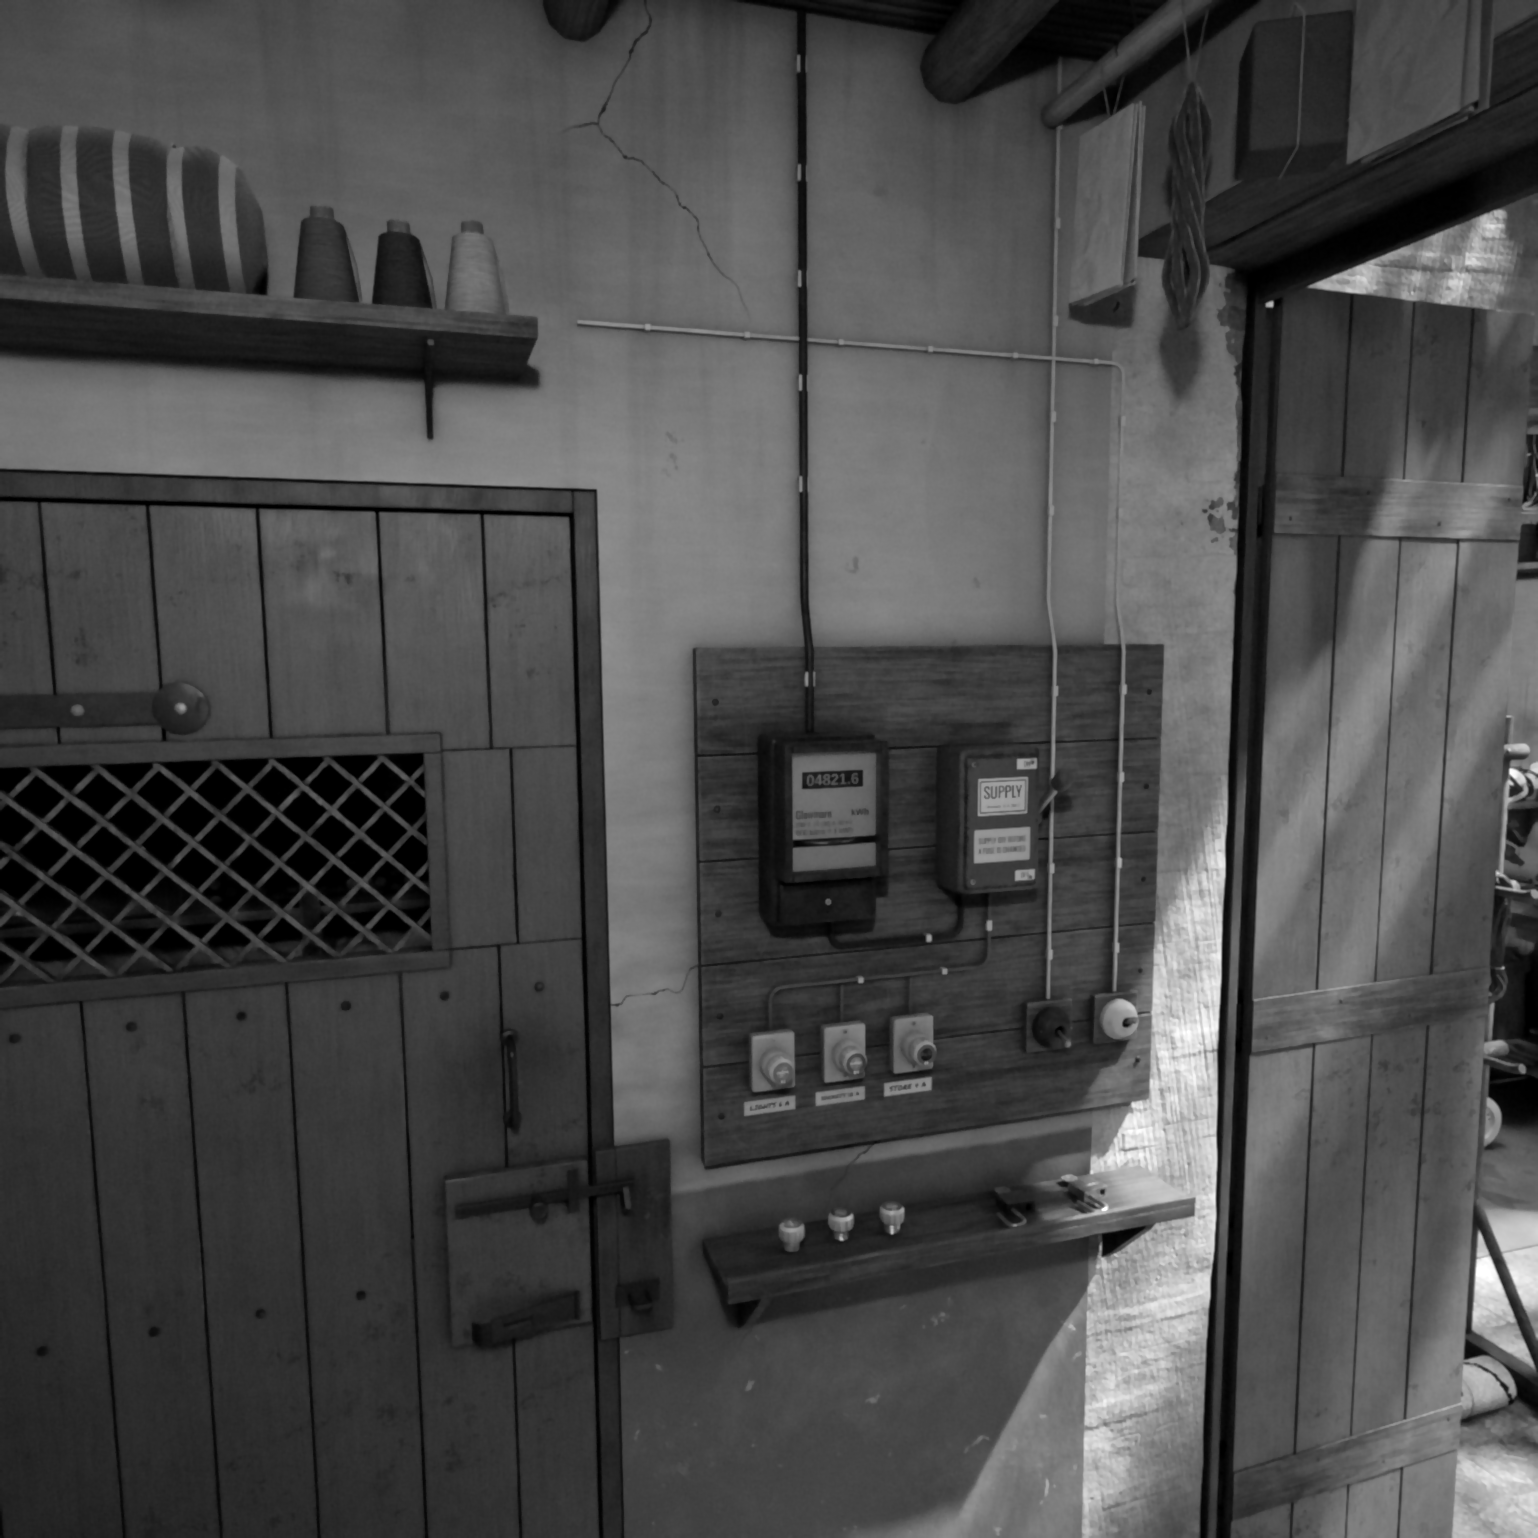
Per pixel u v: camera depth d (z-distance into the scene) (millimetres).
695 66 1400
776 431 1482
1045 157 1554
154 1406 1386
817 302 1480
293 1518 1452
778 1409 1644
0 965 2470
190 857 2333
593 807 1466
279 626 1332
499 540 1396
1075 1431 1811
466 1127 1464
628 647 1454
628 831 1481
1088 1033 1709
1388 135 1018
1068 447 1614
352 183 1299
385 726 1380
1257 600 1872
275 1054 1383
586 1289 1521
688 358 1437
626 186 1391
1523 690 4690
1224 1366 2033
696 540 1466
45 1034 1305
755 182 1438
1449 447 1846
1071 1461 1815
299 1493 1451
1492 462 1880
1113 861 1688
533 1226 1489
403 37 1299
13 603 1248
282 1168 1400
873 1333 1678
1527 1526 2308
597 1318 1546
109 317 1112
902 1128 1630
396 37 1297
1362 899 1889
